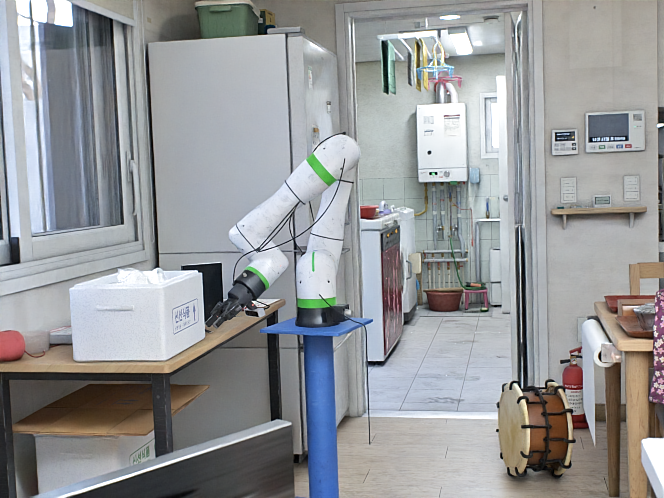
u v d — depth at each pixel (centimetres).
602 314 311.1
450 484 359.1
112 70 367.8
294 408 387.1
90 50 369.1
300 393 387.6
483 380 535.1
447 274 837.2
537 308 442.5
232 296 303.9
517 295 481.4
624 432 420.6
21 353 260.9
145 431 262.6
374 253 578.2
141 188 382.2
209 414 395.1
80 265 326.7
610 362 279.4
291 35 373.2
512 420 361.4
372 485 361.3
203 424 396.1
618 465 337.6
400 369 573.5
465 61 829.8
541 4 428.9
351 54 454.8
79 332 254.8
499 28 679.4
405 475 371.8
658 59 423.8
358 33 678.7
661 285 432.4
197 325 278.8
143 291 250.4
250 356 389.0
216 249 387.8
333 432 311.5
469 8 438.7
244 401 391.3
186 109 385.0
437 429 436.6
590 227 434.5
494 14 617.6
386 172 853.2
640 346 262.7
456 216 843.8
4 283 277.9
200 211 387.7
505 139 766.0
